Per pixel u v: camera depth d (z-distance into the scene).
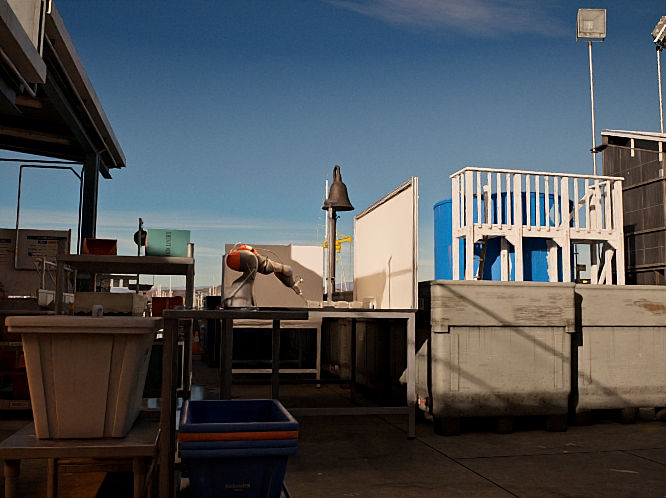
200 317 2.136
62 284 2.806
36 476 3.217
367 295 5.825
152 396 2.834
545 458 3.794
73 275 7.365
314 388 7.268
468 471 3.473
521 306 4.619
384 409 4.312
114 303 2.898
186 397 2.867
